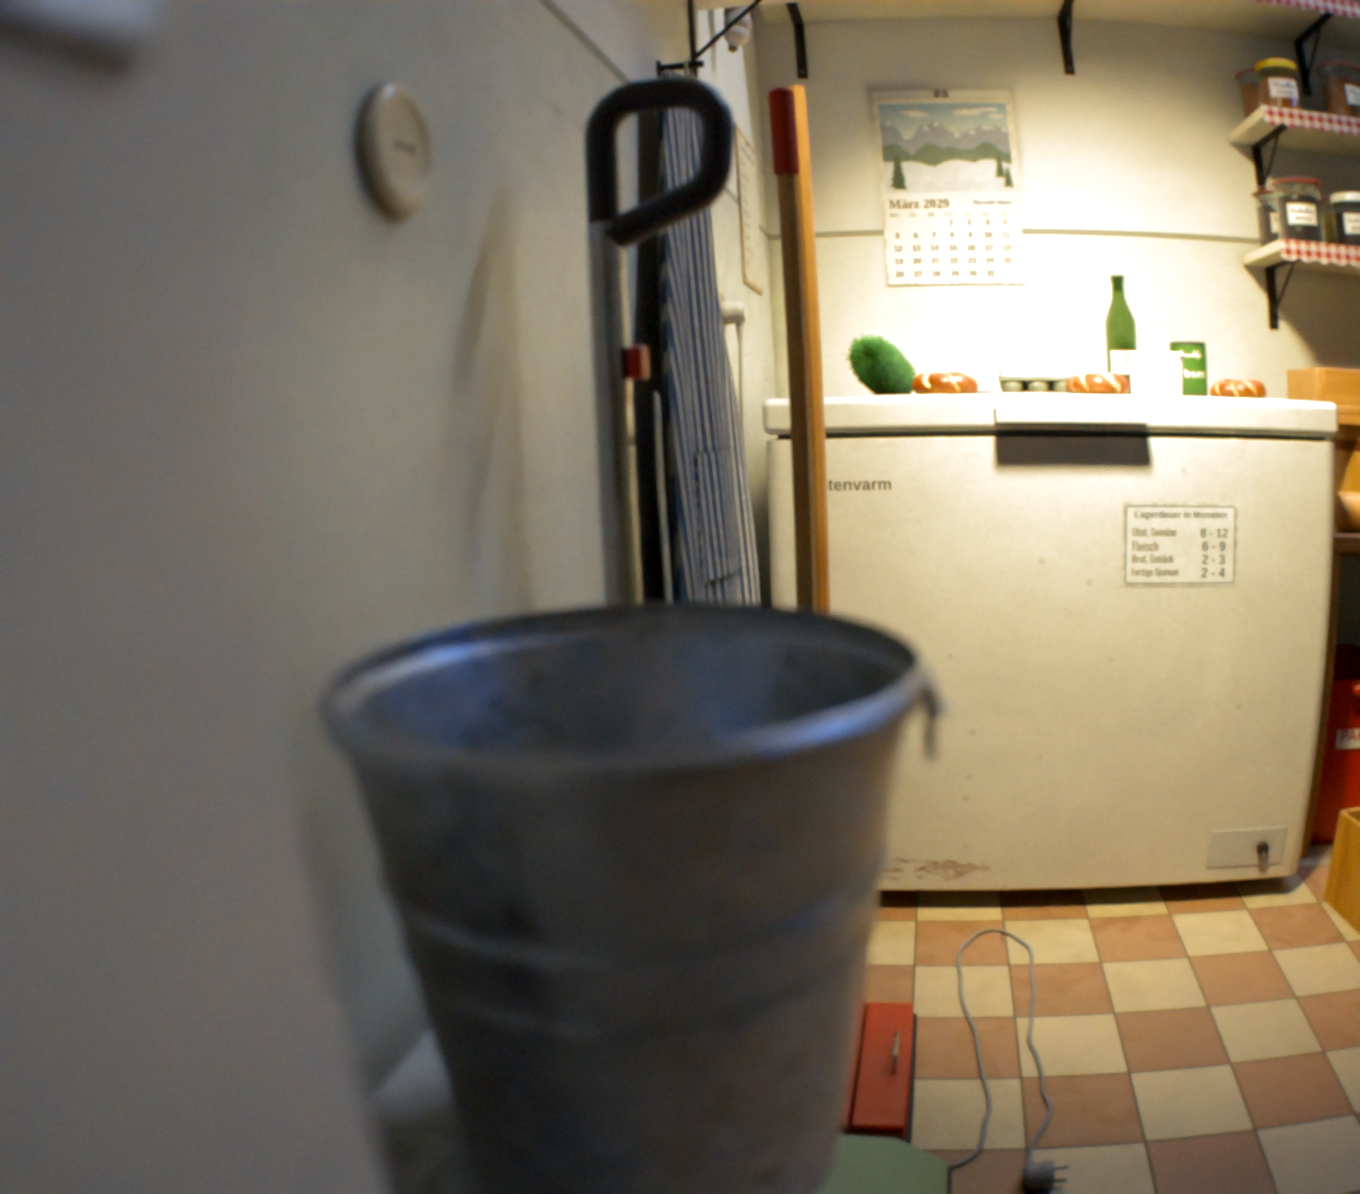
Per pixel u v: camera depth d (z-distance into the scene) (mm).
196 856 159
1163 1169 931
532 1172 359
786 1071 352
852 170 2043
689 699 515
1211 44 1788
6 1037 107
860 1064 1159
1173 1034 1194
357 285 512
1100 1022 1259
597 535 933
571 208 853
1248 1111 992
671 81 695
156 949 145
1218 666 1475
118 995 133
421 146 555
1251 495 1416
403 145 534
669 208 713
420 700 461
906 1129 1050
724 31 1343
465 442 654
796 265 1015
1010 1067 1192
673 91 695
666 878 307
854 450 1552
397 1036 538
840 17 1953
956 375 1563
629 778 289
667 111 1068
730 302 1484
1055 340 2012
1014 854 1606
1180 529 1454
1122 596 1495
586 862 304
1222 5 1622
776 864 320
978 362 2060
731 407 1370
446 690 476
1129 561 1482
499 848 309
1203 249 1894
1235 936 1416
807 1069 360
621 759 289
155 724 150
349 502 513
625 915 310
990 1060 1215
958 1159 1025
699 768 291
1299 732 1457
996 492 1513
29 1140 106
